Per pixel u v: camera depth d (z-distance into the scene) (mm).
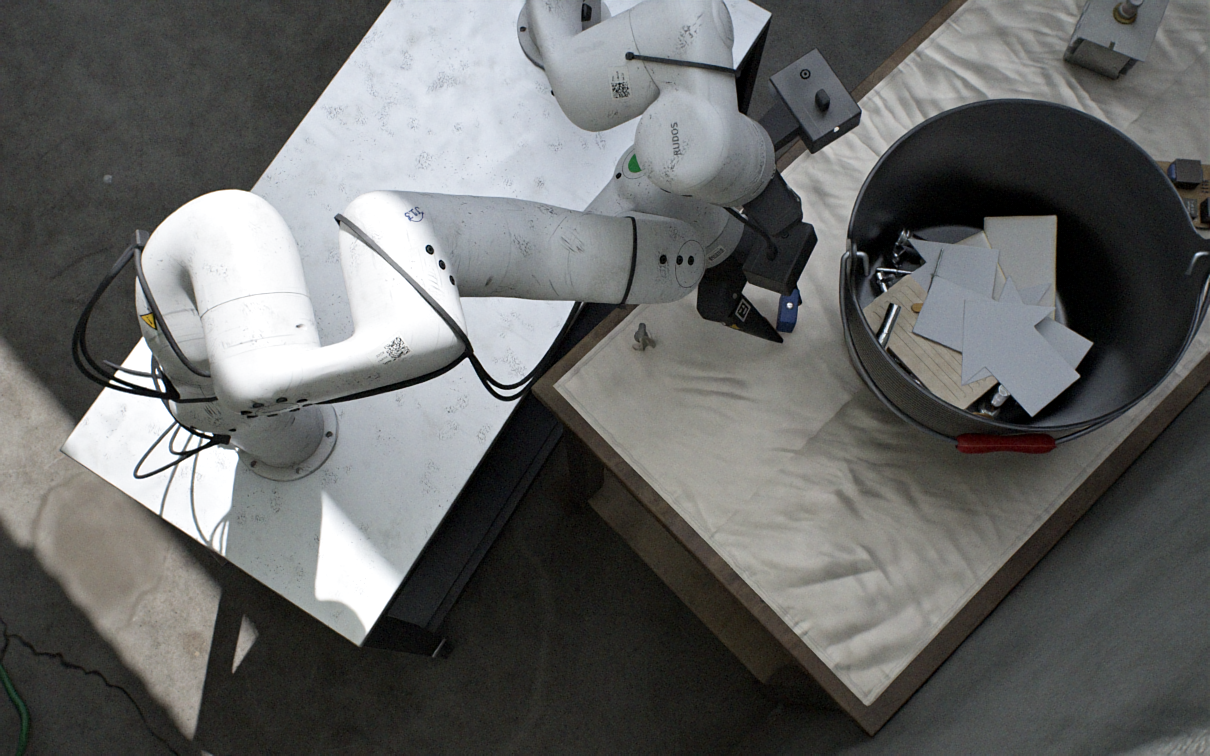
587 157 1569
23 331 2272
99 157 2355
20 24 2425
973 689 1104
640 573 2159
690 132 873
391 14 1620
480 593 2152
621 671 2119
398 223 924
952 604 1297
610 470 1340
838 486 1328
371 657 2126
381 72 1600
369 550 1449
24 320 2277
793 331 1370
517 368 1502
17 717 2104
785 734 1757
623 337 1370
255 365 902
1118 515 1201
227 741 2093
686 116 874
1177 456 1203
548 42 916
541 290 1032
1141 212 1217
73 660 2127
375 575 1442
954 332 1299
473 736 2094
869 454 1336
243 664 2124
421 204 944
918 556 1310
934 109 1435
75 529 2181
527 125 1580
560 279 1025
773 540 1314
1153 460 1276
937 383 1288
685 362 1362
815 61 969
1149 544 1025
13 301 2286
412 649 1799
